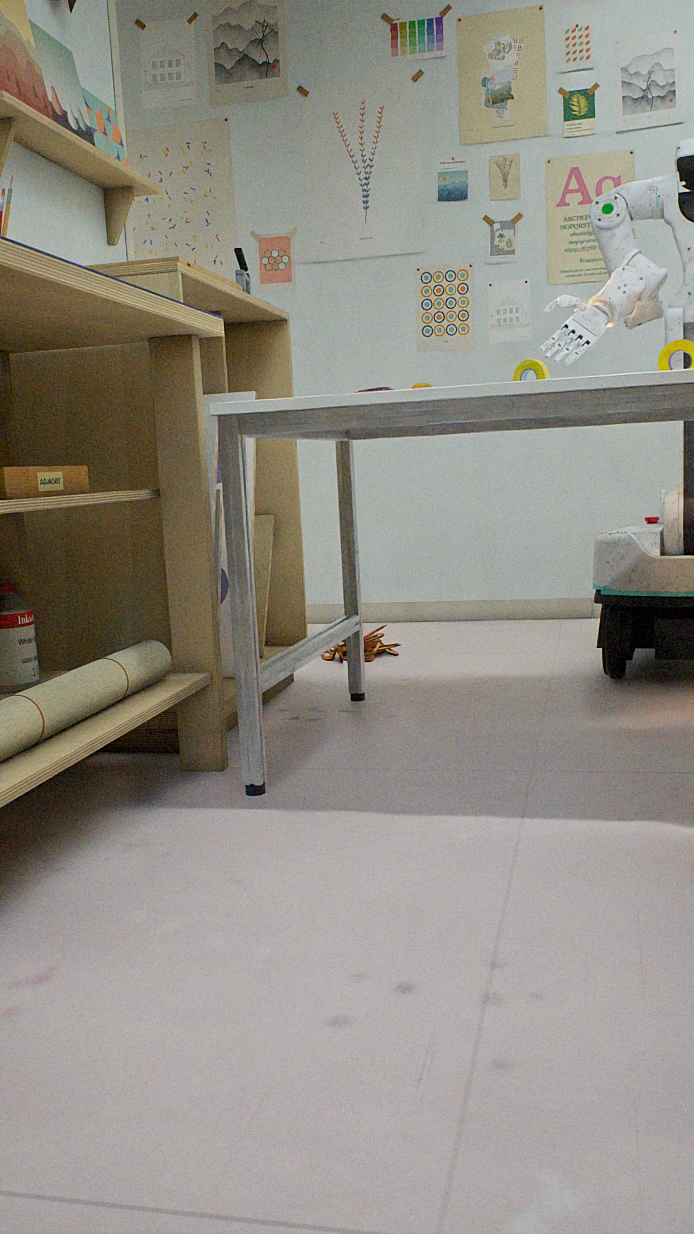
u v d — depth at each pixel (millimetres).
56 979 1274
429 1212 844
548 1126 944
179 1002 1202
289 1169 905
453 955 1281
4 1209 874
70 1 2578
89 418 2195
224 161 3922
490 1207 846
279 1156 923
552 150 3669
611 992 1173
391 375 3898
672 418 2418
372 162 3805
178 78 3915
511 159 3701
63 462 2221
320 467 4004
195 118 3924
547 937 1316
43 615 2281
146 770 2165
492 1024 1120
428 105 3738
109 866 1638
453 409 1774
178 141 3949
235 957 1307
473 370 3831
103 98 2852
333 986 1220
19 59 2321
